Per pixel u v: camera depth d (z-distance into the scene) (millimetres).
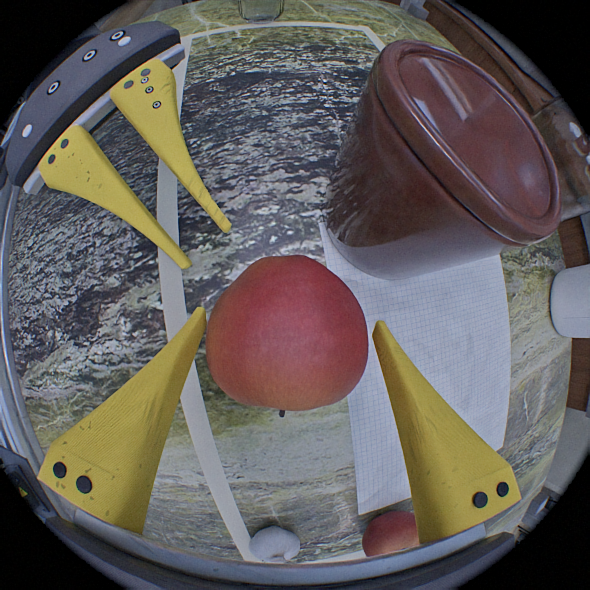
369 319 206
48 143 56
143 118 67
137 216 78
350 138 110
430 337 208
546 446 213
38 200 193
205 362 196
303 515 190
